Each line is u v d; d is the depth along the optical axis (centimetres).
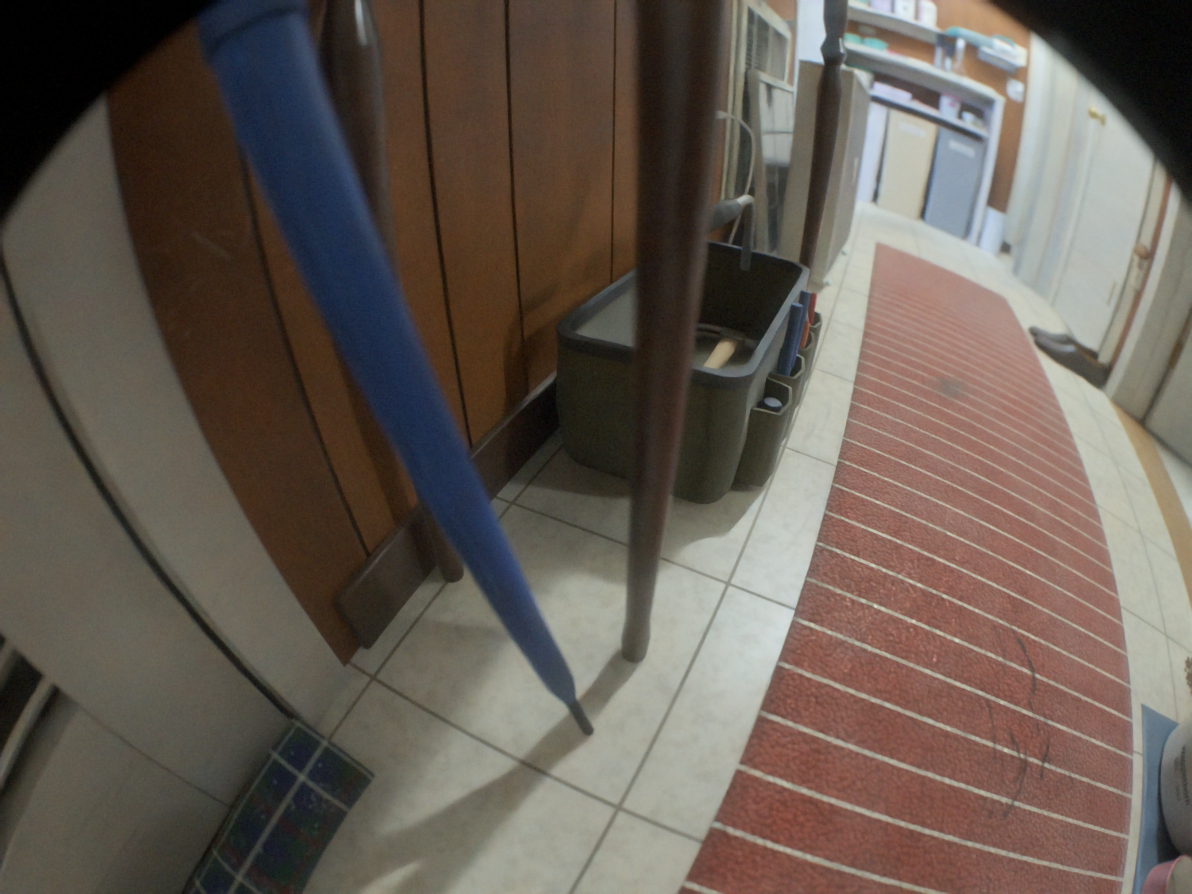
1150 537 57.0
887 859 33.5
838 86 41.7
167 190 13.8
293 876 28.9
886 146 159.6
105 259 12.2
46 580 16.0
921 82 132.3
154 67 7.5
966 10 79.8
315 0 11.6
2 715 34.9
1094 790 33.6
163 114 10.3
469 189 33.9
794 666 44.5
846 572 50.7
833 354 79.3
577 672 45.0
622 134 47.7
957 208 164.0
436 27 20.0
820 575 50.5
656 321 21.9
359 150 19.7
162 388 19.0
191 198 15.4
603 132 44.5
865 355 79.1
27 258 8.0
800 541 53.9
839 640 46.0
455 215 34.3
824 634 46.4
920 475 60.4
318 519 35.9
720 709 42.9
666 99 13.5
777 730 41.0
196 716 29.2
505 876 34.5
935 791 36.6
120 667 22.1
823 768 38.8
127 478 18.8
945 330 91.9
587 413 53.5
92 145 7.5
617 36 35.4
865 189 183.2
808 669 44.3
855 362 78.3
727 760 40.2
